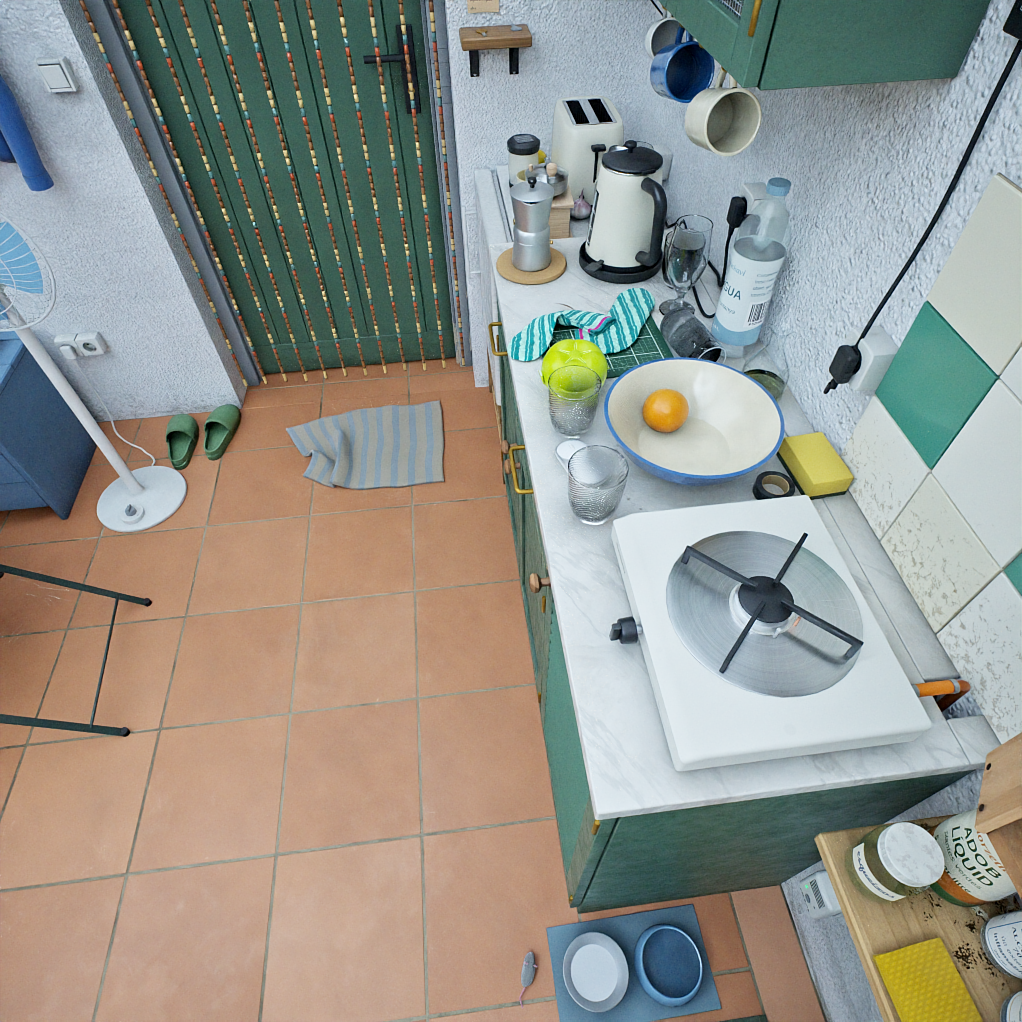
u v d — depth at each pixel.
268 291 2.268
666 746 0.751
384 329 2.443
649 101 1.727
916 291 0.817
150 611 1.871
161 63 1.728
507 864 1.440
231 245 2.128
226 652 1.783
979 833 0.666
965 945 0.722
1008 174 0.668
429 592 1.894
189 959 1.340
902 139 0.813
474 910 1.386
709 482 0.921
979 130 0.686
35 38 1.511
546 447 1.062
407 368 2.555
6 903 1.410
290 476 2.197
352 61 1.775
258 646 1.793
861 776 0.726
